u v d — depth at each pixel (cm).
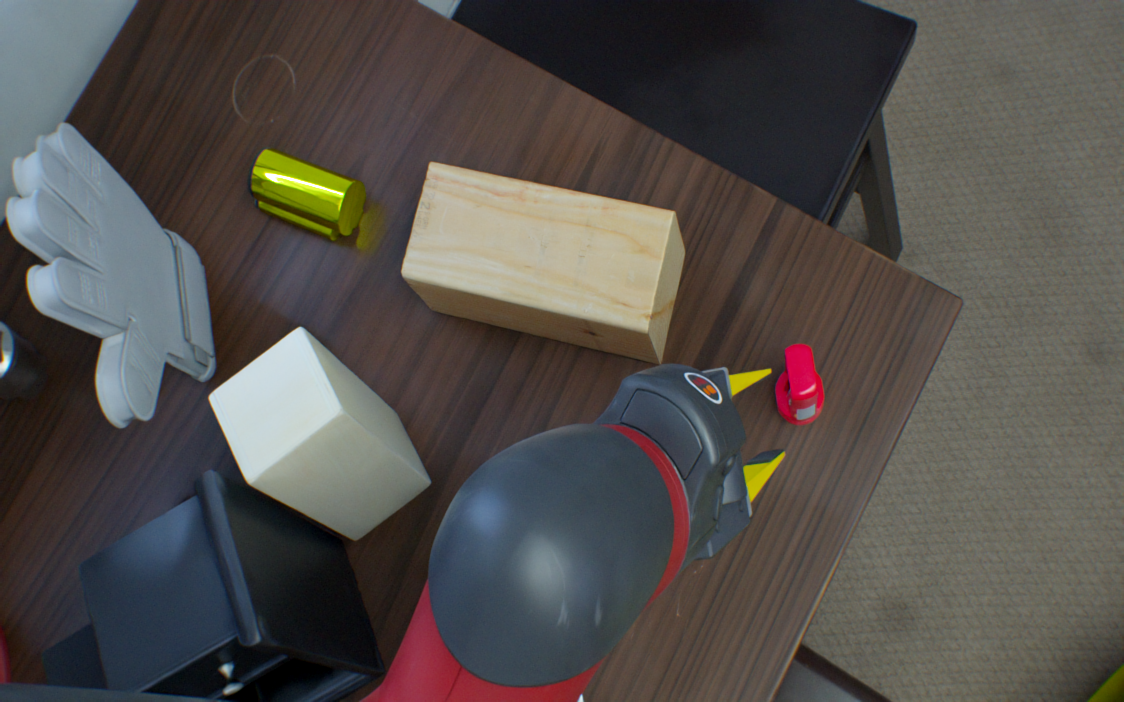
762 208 98.4
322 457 81.9
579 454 53.5
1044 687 165.6
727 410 61.5
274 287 105.5
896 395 92.5
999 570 170.6
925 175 187.3
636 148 102.0
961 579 171.3
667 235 89.8
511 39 125.0
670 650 91.0
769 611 90.3
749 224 98.3
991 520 172.5
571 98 104.4
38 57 130.0
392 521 97.9
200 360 100.6
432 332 101.4
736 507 71.1
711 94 119.8
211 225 108.3
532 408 98.0
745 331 96.1
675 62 121.6
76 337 108.2
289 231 106.6
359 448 84.3
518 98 105.4
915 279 94.4
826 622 173.4
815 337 94.8
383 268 103.8
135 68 114.3
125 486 103.5
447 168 94.8
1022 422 175.1
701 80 120.5
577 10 124.9
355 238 105.1
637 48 122.9
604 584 50.5
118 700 49.2
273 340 104.2
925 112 189.9
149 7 115.8
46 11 128.4
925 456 176.6
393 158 106.4
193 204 109.2
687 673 90.3
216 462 102.3
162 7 115.5
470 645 50.9
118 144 112.5
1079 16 188.8
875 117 115.5
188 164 110.4
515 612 49.4
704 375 62.8
